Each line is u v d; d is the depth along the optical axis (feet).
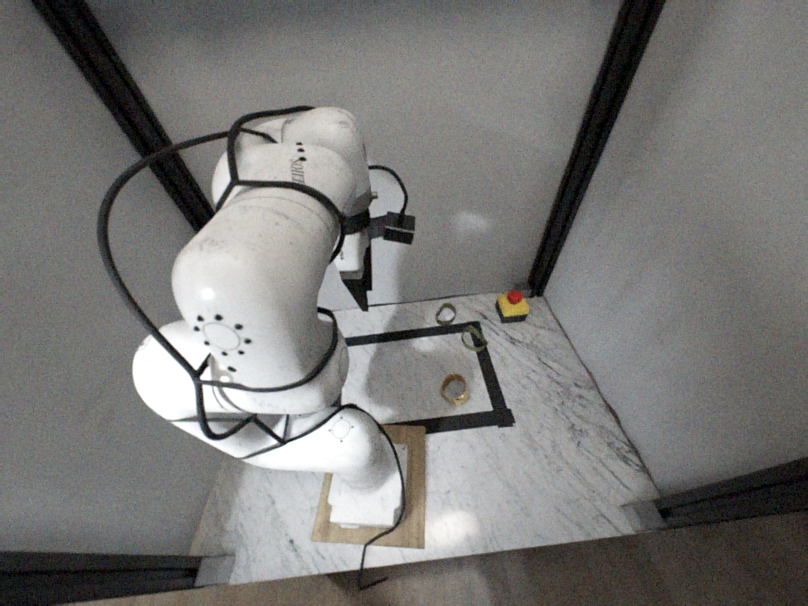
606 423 2.005
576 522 1.648
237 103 1.608
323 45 1.463
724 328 1.287
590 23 1.499
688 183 1.366
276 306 0.498
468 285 2.871
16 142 1.092
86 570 1.037
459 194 2.137
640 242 1.669
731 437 1.302
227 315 0.473
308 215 0.621
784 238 1.044
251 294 0.471
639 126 1.595
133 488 1.384
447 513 1.718
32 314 1.082
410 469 1.861
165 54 1.425
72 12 1.207
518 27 1.480
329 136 0.939
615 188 1.805
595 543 3.427
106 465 1.275
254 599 3.297
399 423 2.102
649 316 1.668
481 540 1.623
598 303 2.080
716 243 1.273
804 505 0.963
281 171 0.668
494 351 2.467
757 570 3.180
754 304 1.166
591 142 1.795
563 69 1.627
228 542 1.694
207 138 0.807
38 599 0.900
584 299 2.237
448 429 2.049
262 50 1.448
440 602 3.181
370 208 2.149
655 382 1.688
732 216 1.199
